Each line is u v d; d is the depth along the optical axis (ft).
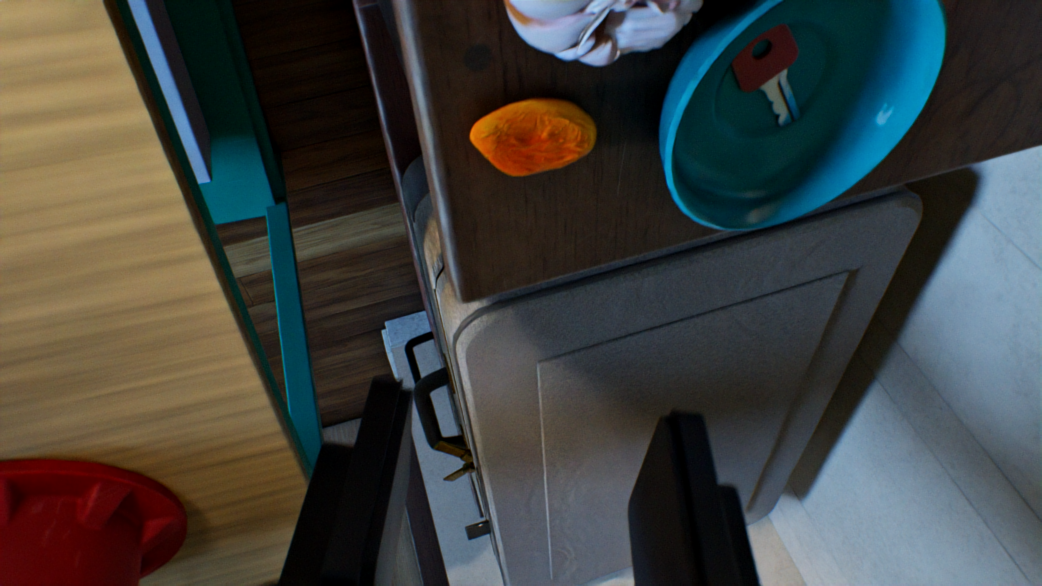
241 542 2.065
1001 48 0.943
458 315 1.721
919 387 2.476
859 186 1.069
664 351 1.991
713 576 0.337
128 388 1.468
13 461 1.516
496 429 2.042
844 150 0.907
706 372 2.152
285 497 1.957
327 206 4.179
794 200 0.919
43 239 1.158
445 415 4.570
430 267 1.904
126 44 0.989
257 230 4.151
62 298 1.254
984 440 2.234
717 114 0.842
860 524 3.088
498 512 2.450
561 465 2.310
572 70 0.767
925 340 2.384
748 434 2.588
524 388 1.930
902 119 0.854
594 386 2.013
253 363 1.527
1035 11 0.911
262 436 1.724
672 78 0.759
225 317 1.406
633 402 2.150
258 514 1.980
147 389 1.487
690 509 0.371
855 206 1.822
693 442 0.403
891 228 1.908
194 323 1.393
